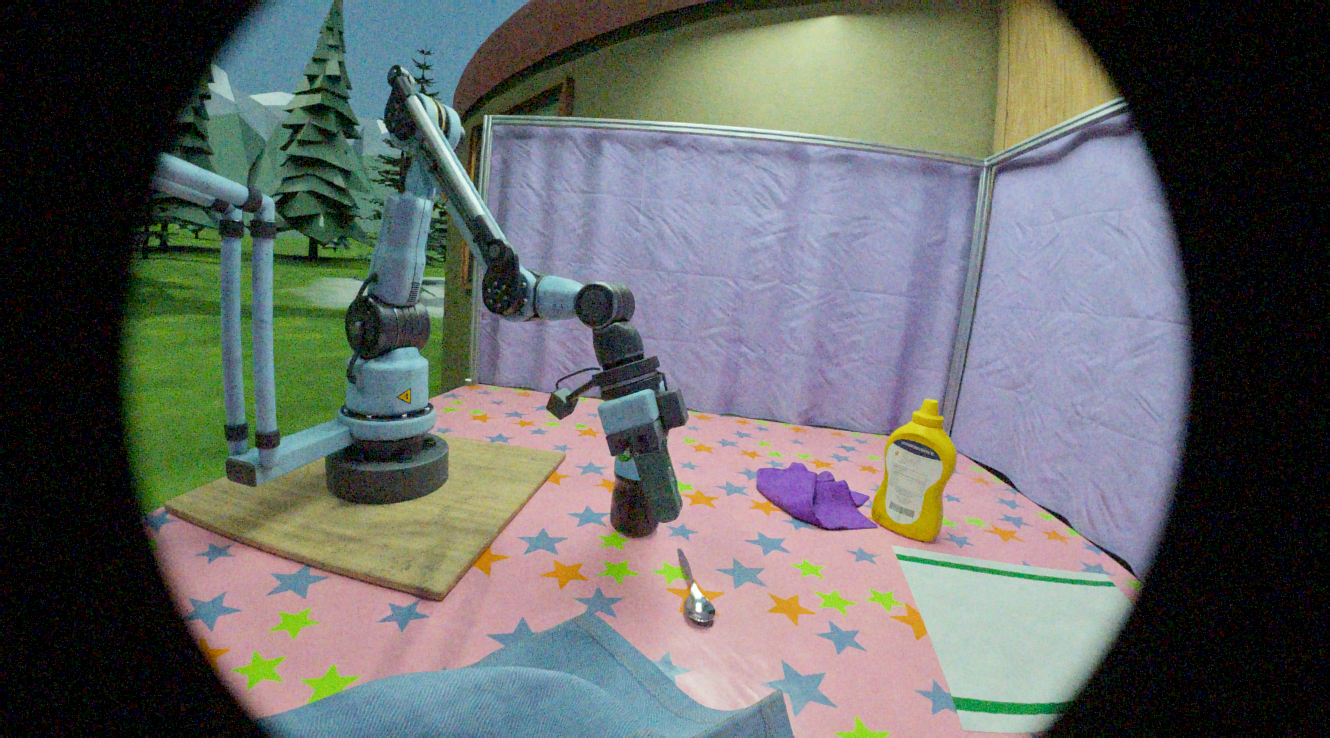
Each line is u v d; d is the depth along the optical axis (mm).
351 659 324
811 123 1284
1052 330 792
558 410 491
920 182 1061
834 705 334
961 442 1056
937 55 1112
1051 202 829
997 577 524
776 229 1120
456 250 2844
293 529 461
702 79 1444
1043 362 813
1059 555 580
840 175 1086
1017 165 930
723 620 430
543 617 409
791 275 1146
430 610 396
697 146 1115
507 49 2106
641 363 438
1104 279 671
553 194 1174
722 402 1194
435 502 569
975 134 1100
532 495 638
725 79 1403
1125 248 626
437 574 431
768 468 766
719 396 1188
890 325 1114
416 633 365
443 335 3341
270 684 279
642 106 1584
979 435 999
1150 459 542
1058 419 745
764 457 902
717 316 1165
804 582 502
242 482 409
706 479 765
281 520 472
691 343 1203
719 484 751
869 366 1136
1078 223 730
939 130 1136
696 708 320
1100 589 486
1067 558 571
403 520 517
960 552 586
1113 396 623
